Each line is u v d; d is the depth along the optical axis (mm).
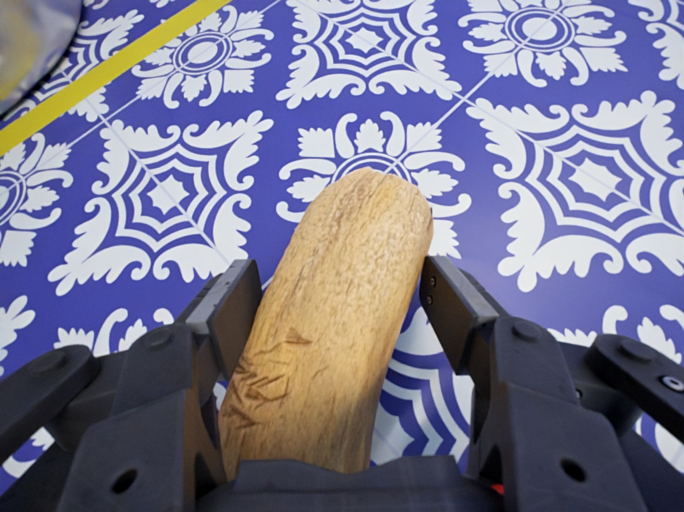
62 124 166
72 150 158
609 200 124
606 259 115
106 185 148
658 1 164
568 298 111
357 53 167
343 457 71
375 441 100
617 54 152
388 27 173
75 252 136
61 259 135
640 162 129
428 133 144
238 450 71
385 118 149
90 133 162
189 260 130
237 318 77
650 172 127
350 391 75
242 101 161
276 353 78
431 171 136
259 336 83
